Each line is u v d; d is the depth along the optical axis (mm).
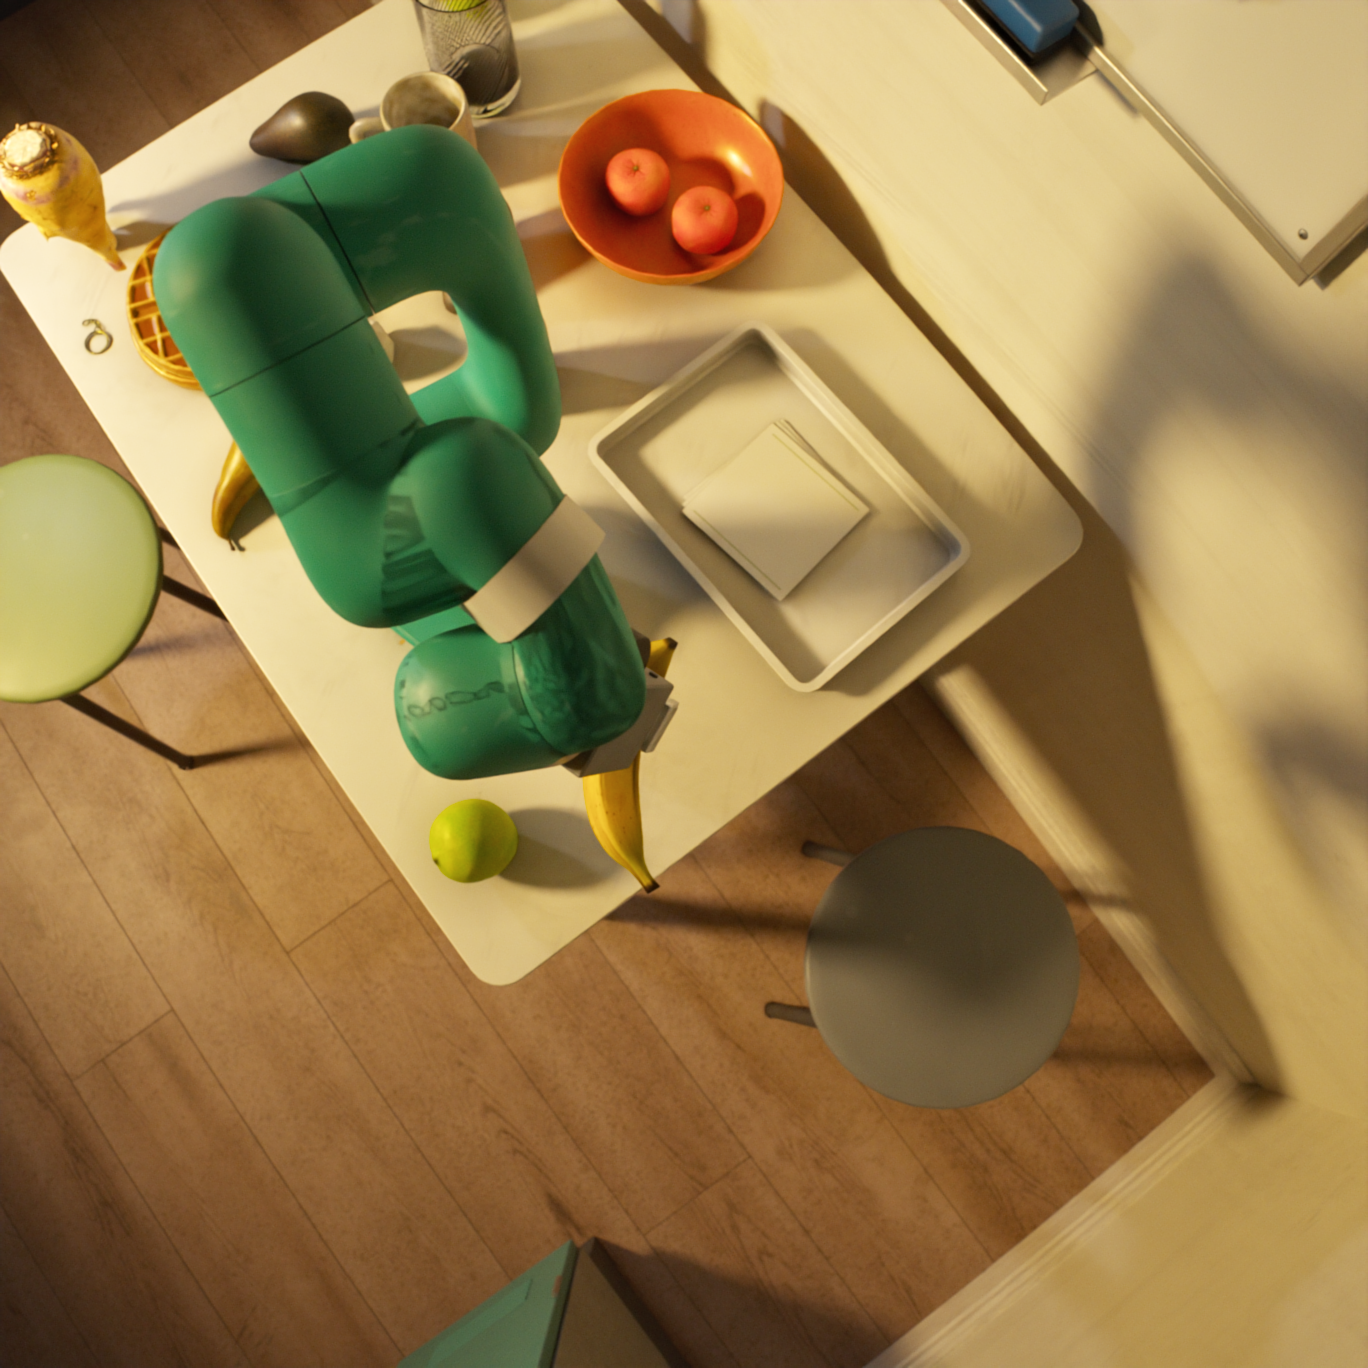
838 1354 1520
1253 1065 1483
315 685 939
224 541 962
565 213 963
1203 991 1484
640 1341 1381
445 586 478
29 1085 1562
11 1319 1498
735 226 991
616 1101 1583
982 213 863
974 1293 1506
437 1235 1540
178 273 418
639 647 643
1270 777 1007
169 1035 1583
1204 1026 1534
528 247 1023
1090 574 1078
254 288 421
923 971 1186
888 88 861
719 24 1014
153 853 1633
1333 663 826
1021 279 875
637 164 989
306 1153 1557
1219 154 611
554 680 493
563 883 913
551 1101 1580
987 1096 1161
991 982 1184
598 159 1016
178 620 1702
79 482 1267
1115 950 1638
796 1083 1593
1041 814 1595
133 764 1658
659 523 970
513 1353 1121
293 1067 1579
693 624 957
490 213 531
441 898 908
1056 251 815
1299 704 898
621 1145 1571
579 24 1074
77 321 1000
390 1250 1534
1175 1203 1394
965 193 865
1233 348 717
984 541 977
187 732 1669
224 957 1607
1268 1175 1305
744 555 961
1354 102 517
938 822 1670
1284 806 1015
